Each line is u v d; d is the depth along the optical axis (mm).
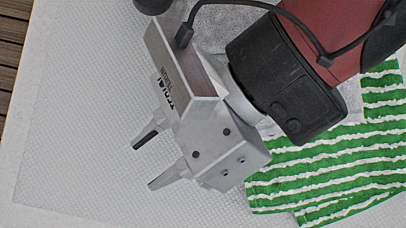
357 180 816
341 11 627
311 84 652
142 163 844
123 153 844
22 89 849
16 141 846
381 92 790
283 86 650
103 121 846
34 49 852
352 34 632
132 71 849
